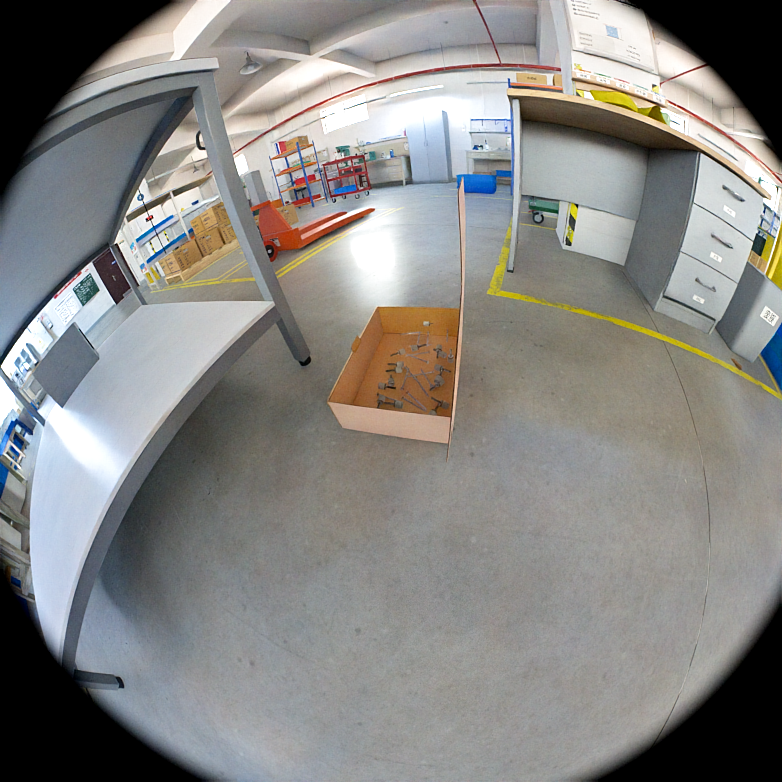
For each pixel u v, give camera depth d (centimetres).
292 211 284.9
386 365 66.9
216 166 29.4
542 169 87.4
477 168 432.5
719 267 37.2
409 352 69.2
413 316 69.7
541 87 140.3
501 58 198.7
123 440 30.2
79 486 22.2
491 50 189.2
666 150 34.0
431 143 395.6
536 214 154.4
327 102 388.2
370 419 48.9
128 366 52.2
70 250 35.7
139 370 47.7
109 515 20.9
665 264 58.5
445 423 43.8
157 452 32.5
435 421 44.0
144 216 287.1
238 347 48.2
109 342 86.6
